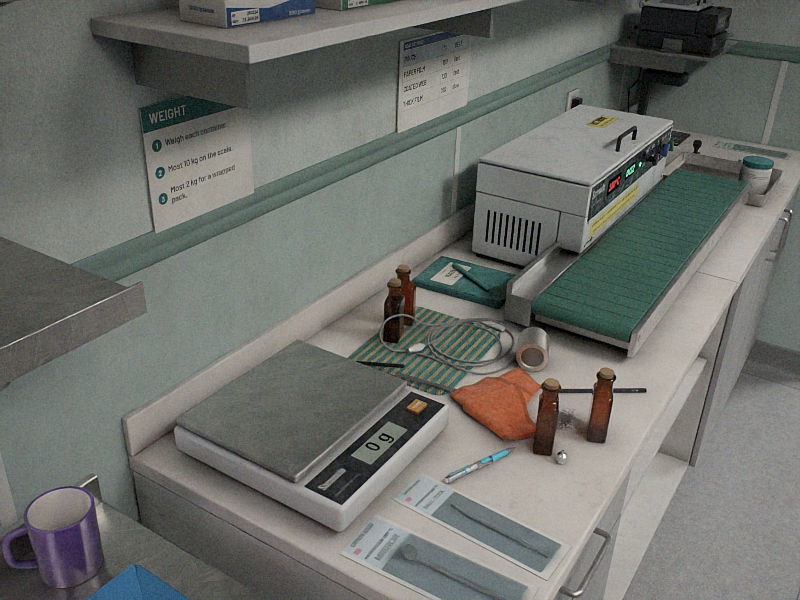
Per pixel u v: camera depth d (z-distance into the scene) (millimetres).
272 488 1119
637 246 1808
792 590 2156
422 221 1842
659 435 1950
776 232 2562
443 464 1229
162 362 1239
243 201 1284
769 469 2603
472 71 1844
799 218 2873
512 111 2098
